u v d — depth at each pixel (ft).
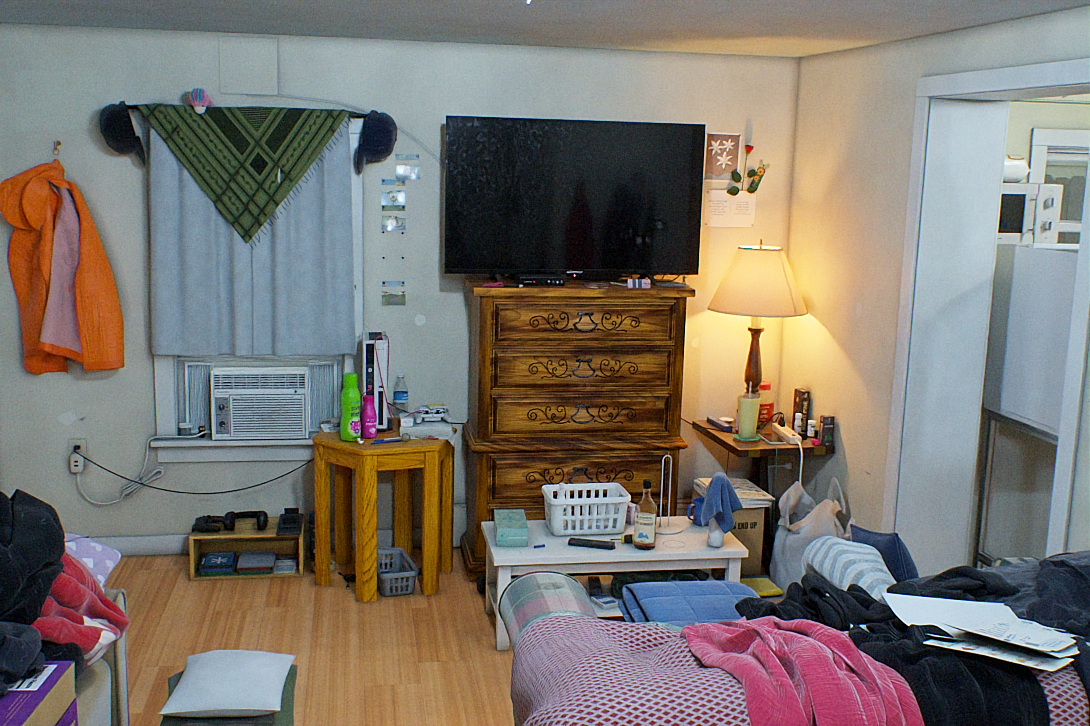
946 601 8.440
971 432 14.274
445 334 16.559
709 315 17.175
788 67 16.706
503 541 13.589
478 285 15.197
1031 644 7.664
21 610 8.285
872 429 14.840
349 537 16.232
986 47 12.366
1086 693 7.492
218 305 15.690
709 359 17.298
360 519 14.681
